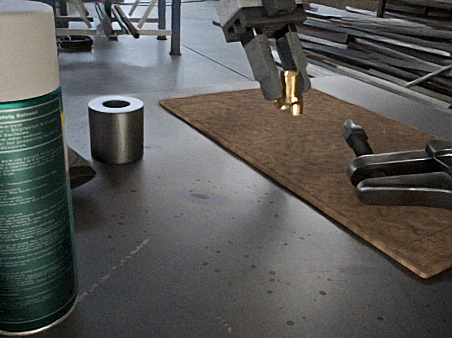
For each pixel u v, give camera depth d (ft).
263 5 1.805
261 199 1.500
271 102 2.415
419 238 1.316
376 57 13.499
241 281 1.125
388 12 19.595
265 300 1.068
